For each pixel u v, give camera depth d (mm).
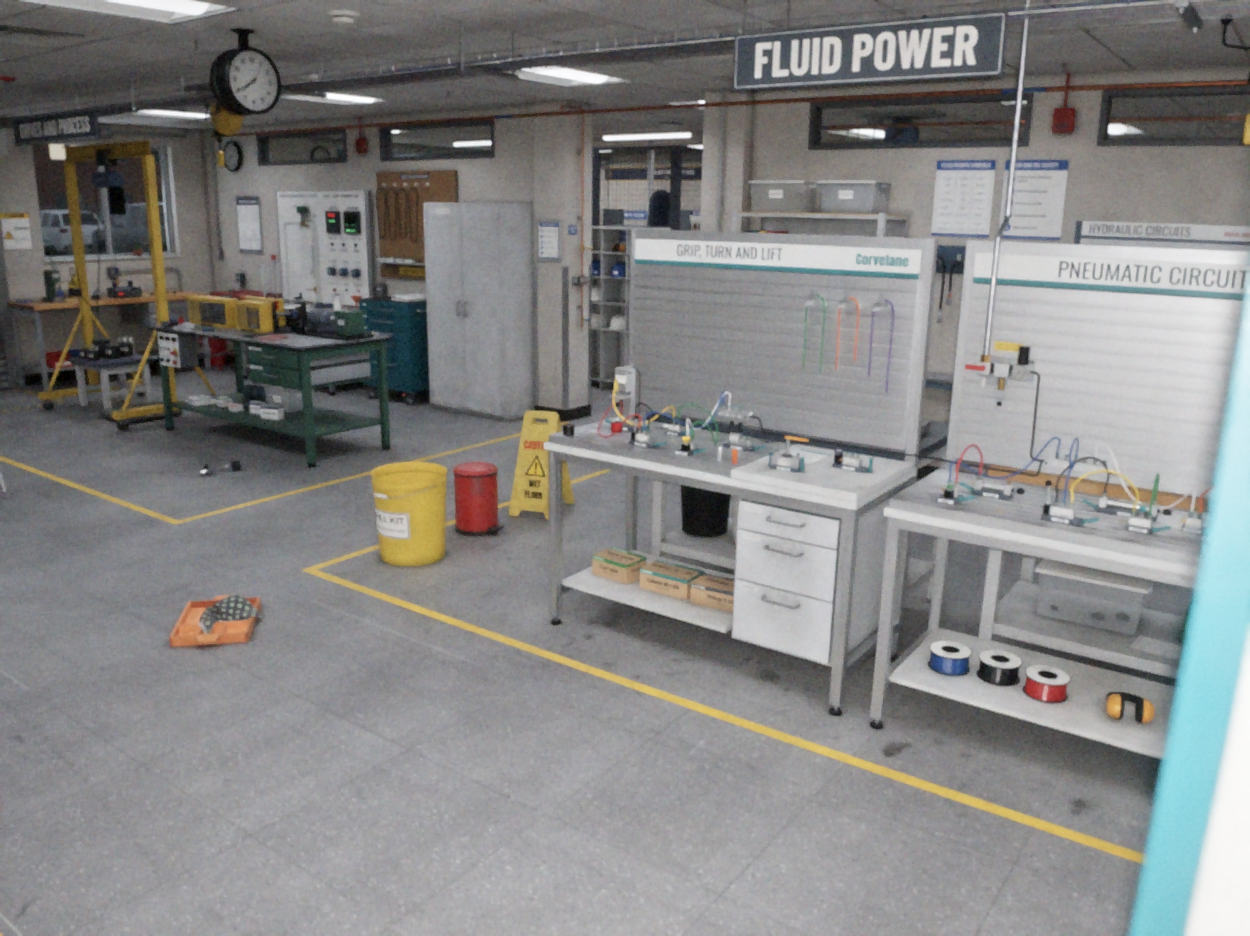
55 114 6685
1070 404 3386
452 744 3349
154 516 5739
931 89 6246
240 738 3355
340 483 6494
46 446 7367
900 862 2761
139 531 5471
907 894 2628
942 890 2644
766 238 3982
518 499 5853
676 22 4534
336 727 3443
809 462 3726
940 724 3524
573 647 4114
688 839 2857
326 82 5416
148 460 7003
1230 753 732
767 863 2754
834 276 3805
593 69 6107
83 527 5521
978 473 3343
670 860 2762
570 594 4682
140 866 2679
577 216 8163
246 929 2454
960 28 3146
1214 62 5167
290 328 7396
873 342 3777
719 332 4160
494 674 3863
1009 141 6028
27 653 3947
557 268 8202
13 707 3516
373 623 4316
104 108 6572
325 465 6939
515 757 3277
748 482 3574
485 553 5219
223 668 3864
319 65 6009
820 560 3488
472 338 8464
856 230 6728
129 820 2883
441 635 4208
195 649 4024
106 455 7126
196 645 4061
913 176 6430
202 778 3111
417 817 2939
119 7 4379
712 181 7185
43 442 7491
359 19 4532
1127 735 3067
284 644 4090
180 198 10912
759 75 3590
